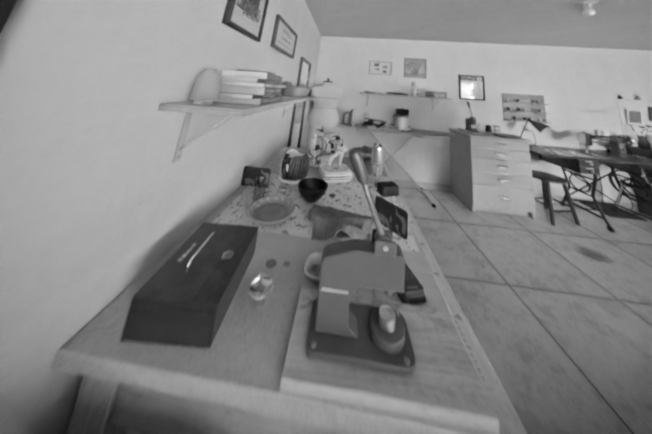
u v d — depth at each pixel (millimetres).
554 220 1792
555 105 2424
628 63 2478
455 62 2628
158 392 329
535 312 1029
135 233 434
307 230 630
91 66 333
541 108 2416
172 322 344
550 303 1081
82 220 341
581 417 692
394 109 2543
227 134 749
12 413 283
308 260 500
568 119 2379
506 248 1463
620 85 2426
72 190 324
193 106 451
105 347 329
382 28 2328
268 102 631
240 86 584
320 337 341
